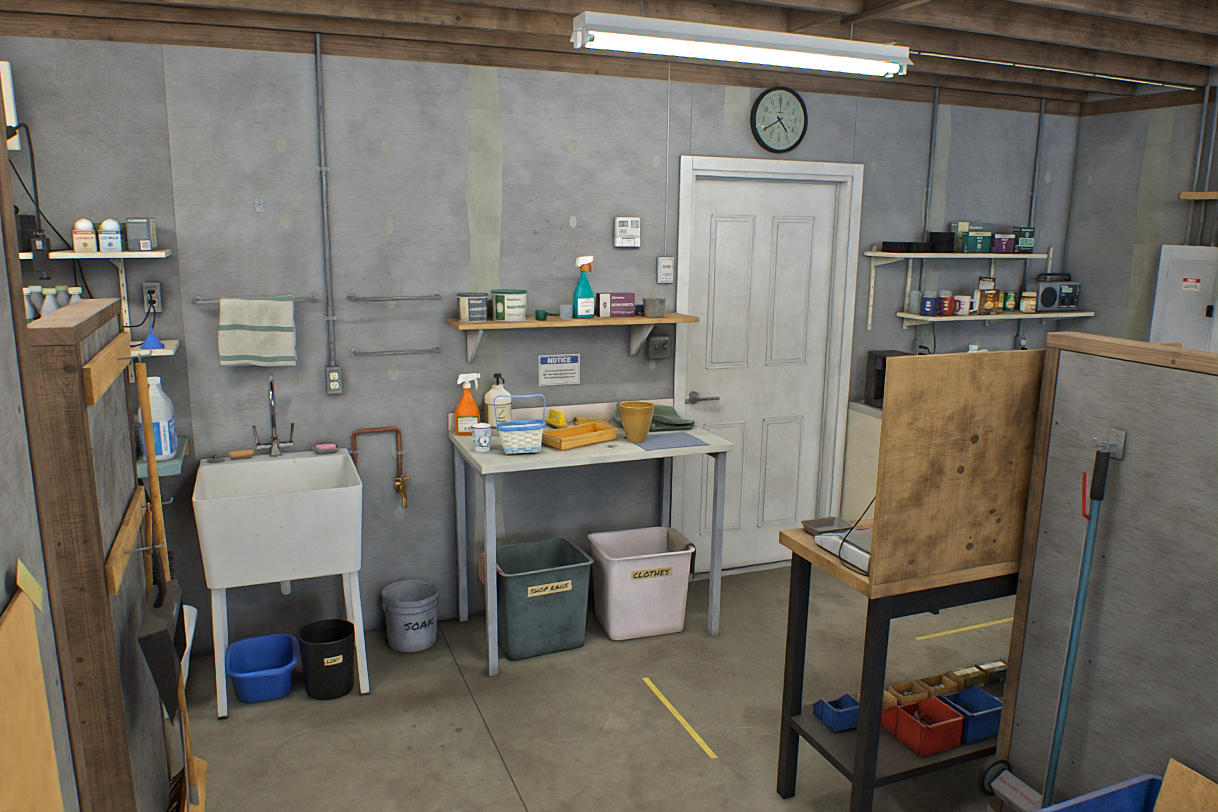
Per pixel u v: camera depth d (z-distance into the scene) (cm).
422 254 374.0
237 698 339.3
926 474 229.4
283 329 350.8
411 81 358.3
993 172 478.6
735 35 283.8
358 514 326.5
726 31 282.4
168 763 267.0
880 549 228.7
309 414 369.8
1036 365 236.5
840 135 438.2
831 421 471.3
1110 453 216.8
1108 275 484.0
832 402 469.3
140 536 250.2
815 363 468.9
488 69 368.7
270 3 303.6
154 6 316.3
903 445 224.6
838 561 246.4
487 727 323.3
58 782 86.3
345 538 326.3
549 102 381.1
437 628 401.9
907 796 286.0
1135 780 206.5
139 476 308.2
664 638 395.4
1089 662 226.9
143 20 317.5
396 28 348.6
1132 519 212.9
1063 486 231.4
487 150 375.3
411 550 398.3
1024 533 244.3
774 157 426.9
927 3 308.2
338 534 325.0
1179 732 204.3
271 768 296.1
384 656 375.0
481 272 384.9
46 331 175.8
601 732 321.3
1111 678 221.0
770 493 474.2
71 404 180.1
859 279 459.5
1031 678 245.3
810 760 305.5
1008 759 255.1
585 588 379.2
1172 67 412.9
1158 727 209.3
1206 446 194.4
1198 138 430.7
